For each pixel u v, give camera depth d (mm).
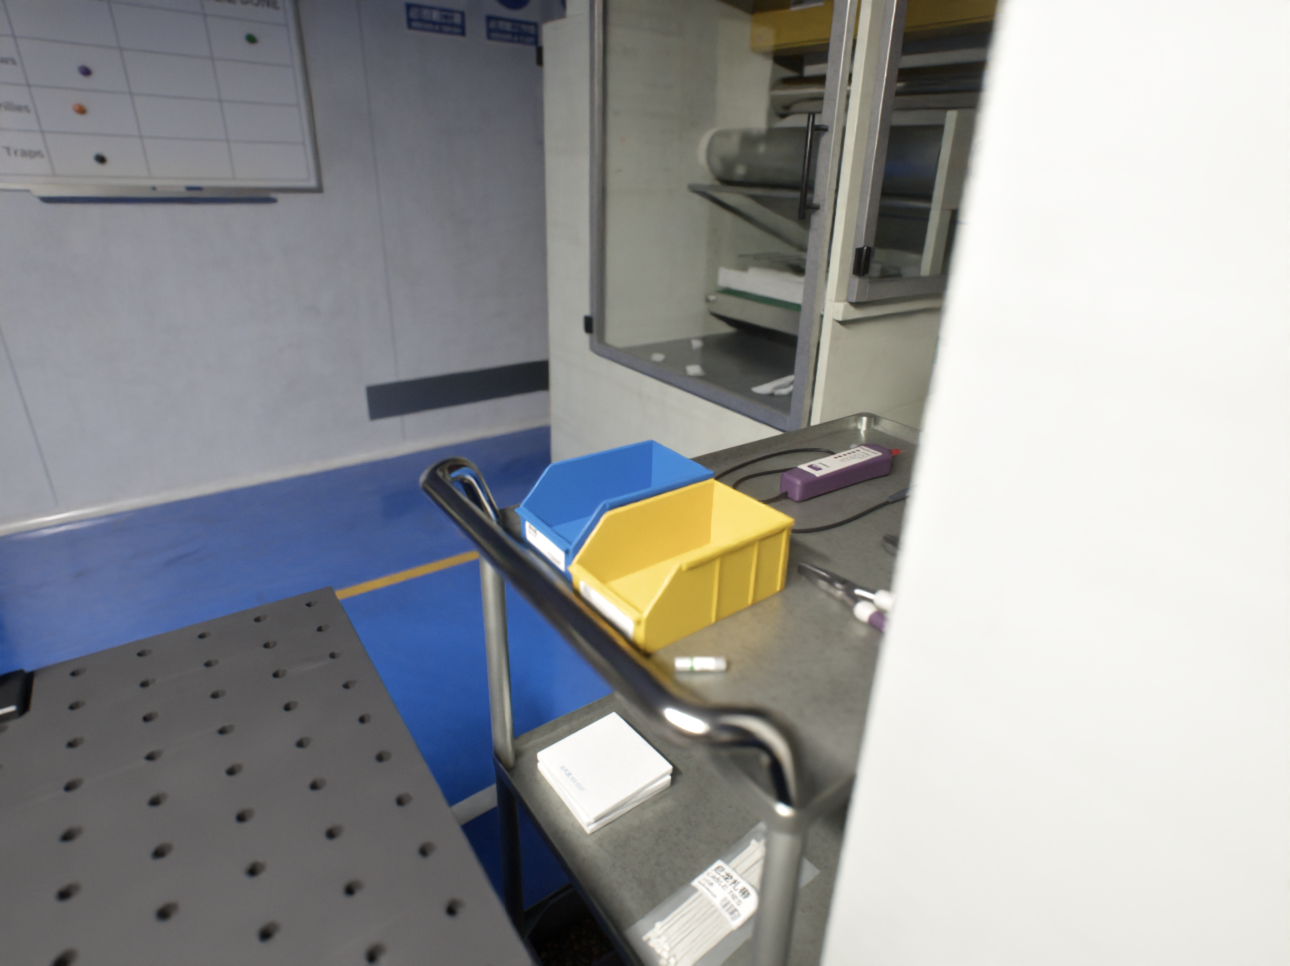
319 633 723
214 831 510
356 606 1980
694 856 750
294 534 2338
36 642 1796
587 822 764
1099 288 226
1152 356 218
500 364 3161
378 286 2742
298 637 716
